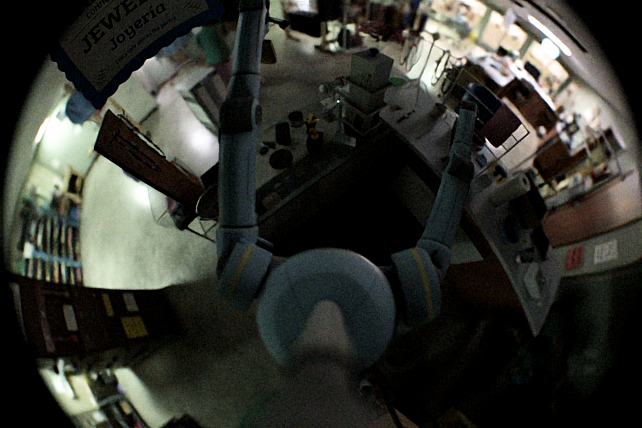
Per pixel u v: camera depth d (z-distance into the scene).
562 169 1.419
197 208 0.606
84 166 2.120
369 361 0.299
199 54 3.011
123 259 1.703
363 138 0.984
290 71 2.552
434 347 1.430
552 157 1.581
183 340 1.455
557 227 1.074
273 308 0.322
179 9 0.154
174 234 1.804
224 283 0.351
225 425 1.115
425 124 1.032
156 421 0.874
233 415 1.189
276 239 1.288
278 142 0.941
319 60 2.647
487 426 0.841
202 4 0.185
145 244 1.770
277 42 3.021
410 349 1.446
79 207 1.949
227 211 0.397
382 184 1.656
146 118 2.525
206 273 1.683
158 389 1.160
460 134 0.531
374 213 1.830
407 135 1.001
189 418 1.068
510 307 0.869
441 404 1.182
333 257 0.366
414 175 1.112
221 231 0.395
